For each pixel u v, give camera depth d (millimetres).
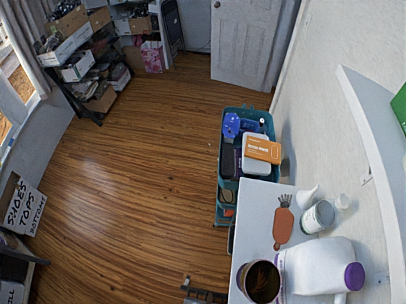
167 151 1631
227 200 990
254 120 1000
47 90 1112
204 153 1669
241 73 2061
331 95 509
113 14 1603
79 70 1182
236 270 423
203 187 1503
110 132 1657
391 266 98
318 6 596
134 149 1595
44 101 1170
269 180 830
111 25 1689
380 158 136
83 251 1051
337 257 256
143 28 1727
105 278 1004
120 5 1765
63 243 1024
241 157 837
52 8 838
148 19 1678
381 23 253
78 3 919
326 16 530
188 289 963
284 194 539
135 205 1337
